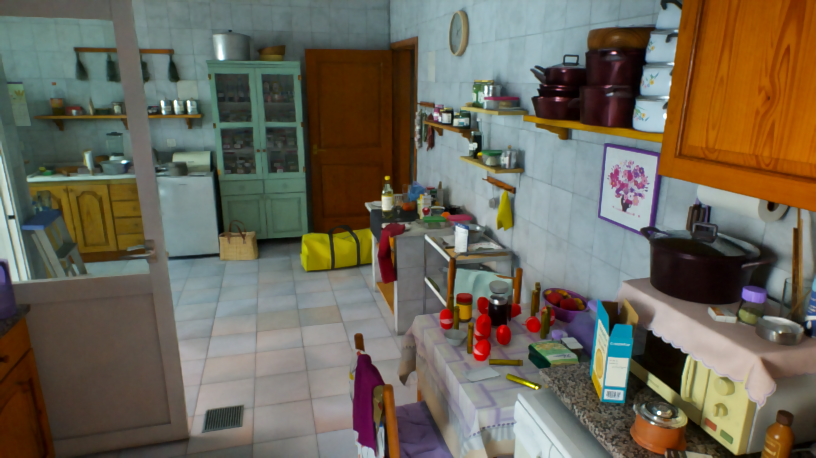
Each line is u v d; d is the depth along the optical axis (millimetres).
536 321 2203
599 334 1543
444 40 4127
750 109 1239
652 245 1544
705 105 1364
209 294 4501
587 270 2438
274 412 2915
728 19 1282
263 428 2783
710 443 1334
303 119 5883
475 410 1710
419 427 2032
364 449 1929
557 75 2141
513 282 2792
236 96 5352
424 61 4675
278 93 5520
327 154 5915
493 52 3269
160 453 2599
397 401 3018
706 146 1369
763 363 1190
